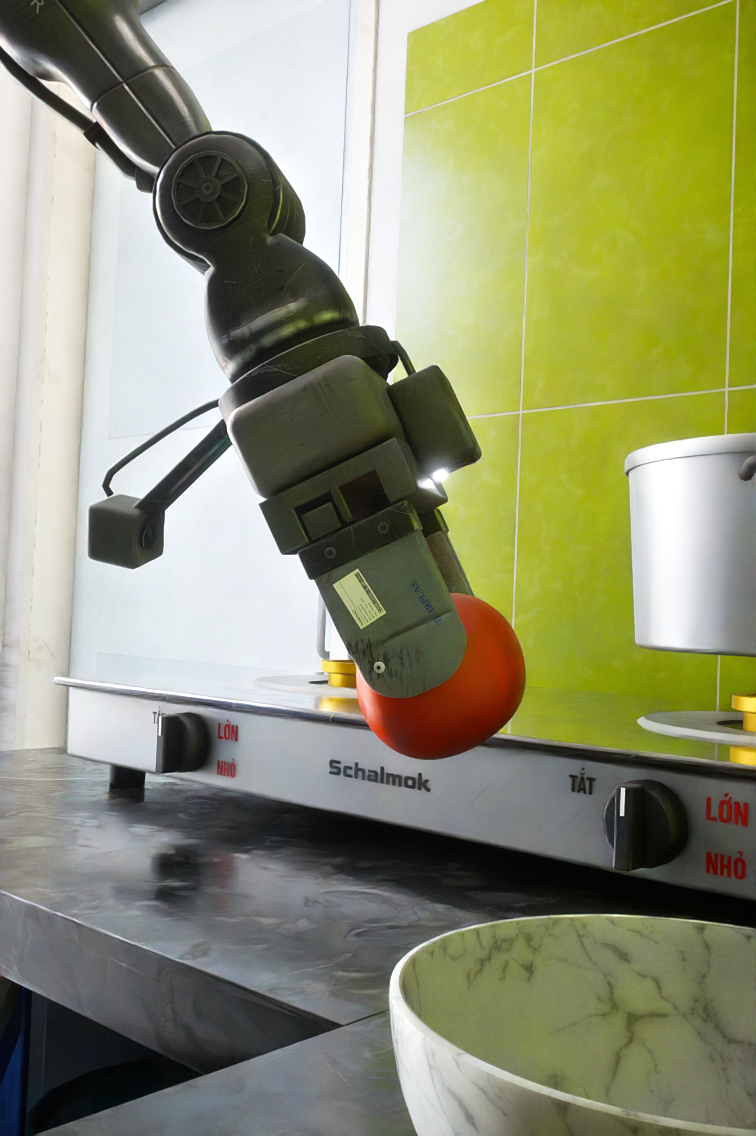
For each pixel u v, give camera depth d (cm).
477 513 132.5
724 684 110.6
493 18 135.0
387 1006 41.1
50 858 62.3
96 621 199.1
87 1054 99.7
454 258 137.1
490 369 132.4
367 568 37.7
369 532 37.5
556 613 124.2
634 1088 28.8
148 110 41.9
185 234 40.7
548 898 58.0
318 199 165.9
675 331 116.3
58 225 202.7
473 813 62.2
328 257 163.8
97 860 62.3
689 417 114.7
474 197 135.5
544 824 59.0
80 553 203.7
